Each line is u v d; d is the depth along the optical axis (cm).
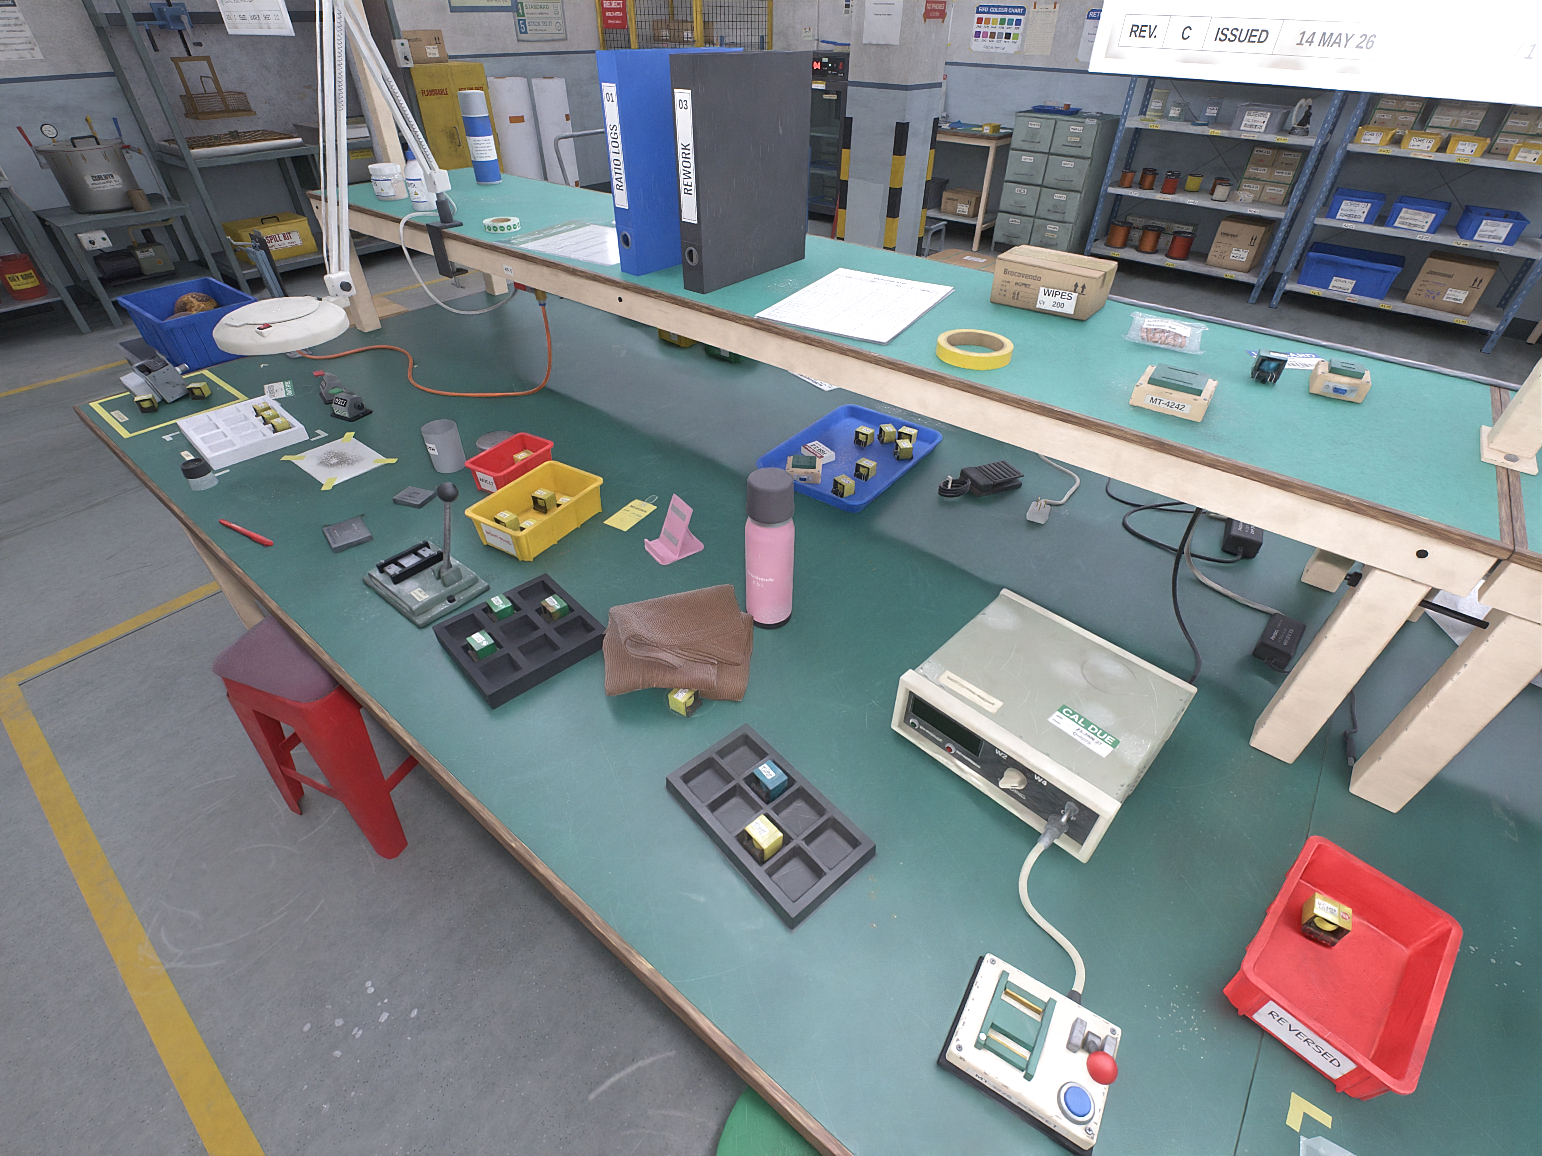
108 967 133.6
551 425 151.4
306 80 475.2
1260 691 94.2
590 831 76.9
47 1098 116.7
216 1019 127.2
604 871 73.4
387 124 178.0
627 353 183.6
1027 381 87.4
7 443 295.1
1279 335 101.4
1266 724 84.2
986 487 130.0
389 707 90.1
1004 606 91.7
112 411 154.9
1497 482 70.1
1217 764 84.9
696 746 86.0
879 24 336.0
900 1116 57.2
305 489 130.4
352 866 151.0
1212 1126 56.7
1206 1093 58.5
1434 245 427.4
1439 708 71.2
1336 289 437.5
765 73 103.6
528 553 113.2
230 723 180.5
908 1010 63.4
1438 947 63.2
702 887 72.2
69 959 134.4
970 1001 60.8
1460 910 70.8
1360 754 86.2
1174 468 76.4
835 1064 60.0
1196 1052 60.9
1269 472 70.7
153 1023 126.2
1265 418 80.5
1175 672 96.8
